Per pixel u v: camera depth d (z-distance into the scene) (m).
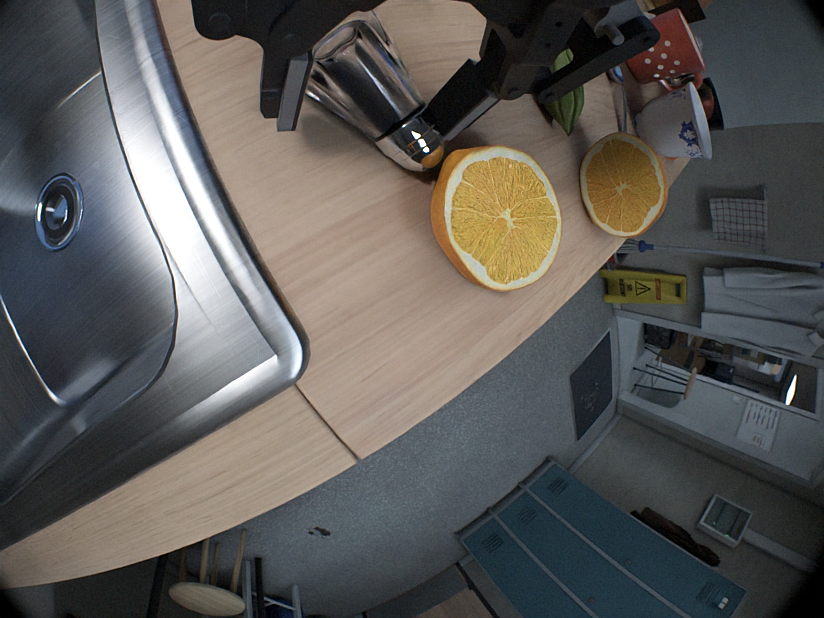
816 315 0.353
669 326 1.368
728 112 0.297
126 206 0.197
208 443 0.112
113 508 0.087
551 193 0.129
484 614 1.165
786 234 0.488
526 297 0.173
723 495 0.874
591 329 1.703
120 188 0.190
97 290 0.193
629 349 2.052
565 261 0.184
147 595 0.519
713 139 0.673
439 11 0.121
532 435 1.635
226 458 0.117
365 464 1.191
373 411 0.144
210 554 0.932
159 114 0.081
